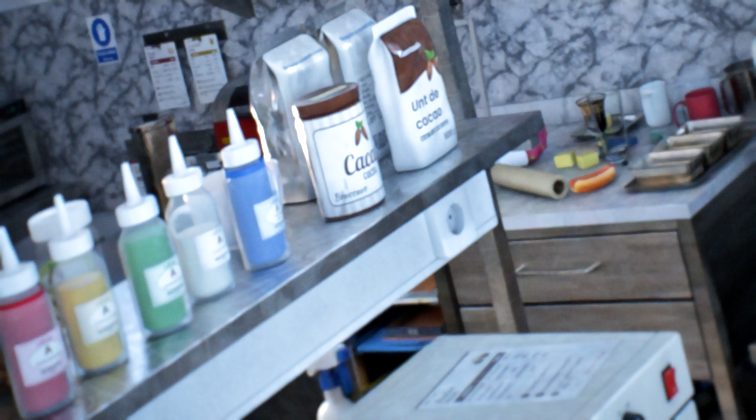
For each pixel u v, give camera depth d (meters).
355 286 2.085
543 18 4.720
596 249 3.900
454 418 1.863
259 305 1.780
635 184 3.943
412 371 2.040
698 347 3.800
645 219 3.780
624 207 3.811
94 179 6.040
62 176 6.140
